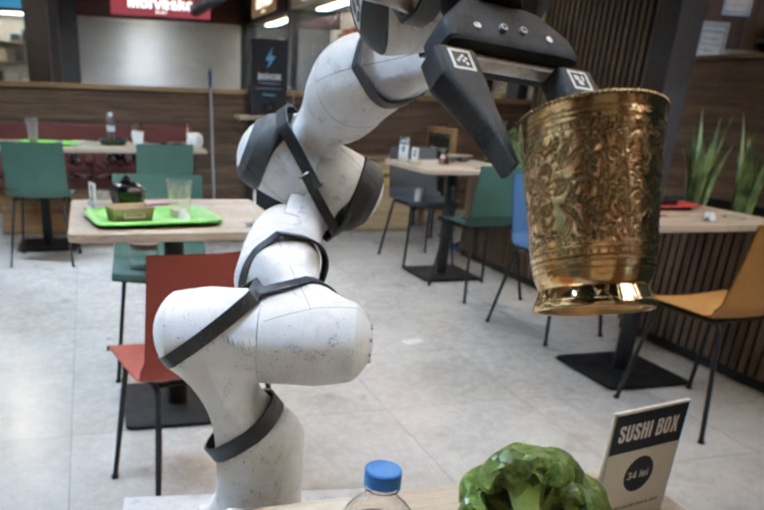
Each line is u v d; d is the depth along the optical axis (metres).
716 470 2.418
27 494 2.128
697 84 4.928
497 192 4.068
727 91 4.702
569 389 3.049
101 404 2.742
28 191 4.587
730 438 2.654
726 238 3.196
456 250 5.696
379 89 0.819
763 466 2.456
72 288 4.265
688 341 3.442
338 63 0.825
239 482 0.847
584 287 0.407
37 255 5.037
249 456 0.829
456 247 5.806
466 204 5.396
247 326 0.776
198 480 2.238
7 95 5.625
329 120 0.875
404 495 0.798
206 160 6.208
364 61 0.814
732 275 3.184
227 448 0.830
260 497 0.850
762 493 2.284
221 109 6.079
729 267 3.191
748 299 2.472
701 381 3.191
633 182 0.397
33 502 2.089
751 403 2.974
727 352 3.231
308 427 2.617
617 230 0.398
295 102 6.215
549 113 0.411
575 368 3.262
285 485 0.856
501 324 3.888
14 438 2.457
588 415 2.804
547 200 0.417
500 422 2.715
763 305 2.503
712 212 2.739
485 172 3.993
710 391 2.569
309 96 0.887
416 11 0.530
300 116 0.956
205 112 6.055
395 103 0.824
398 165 4.651
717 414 2.856
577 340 3.675
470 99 0.450
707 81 4.848
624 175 0.396
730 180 4.726
